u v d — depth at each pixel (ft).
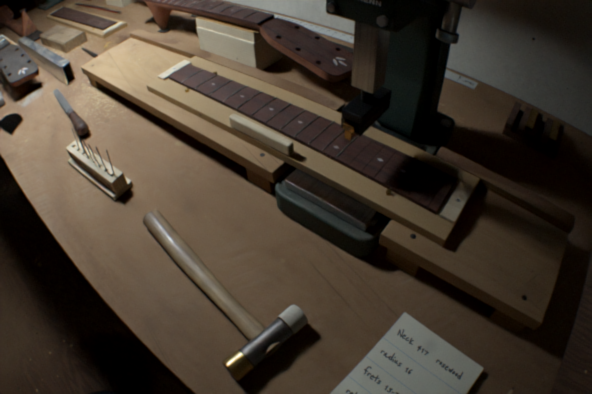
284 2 2.907
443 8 1.291
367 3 0.981
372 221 1.391
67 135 2.010
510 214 1.351
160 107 1.865
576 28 1.633
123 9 3.374
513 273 1.181
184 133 1.953
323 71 1.966
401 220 1.330
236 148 1.632
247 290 1.358
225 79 1.899
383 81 1.275
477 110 2.037
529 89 2.082
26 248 4.995
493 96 2.137
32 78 2.332
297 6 2.857
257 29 2.150
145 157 1.843
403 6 0.978
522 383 1.049
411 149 1.543
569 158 1.769
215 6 2.322
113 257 1.452
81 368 3.823
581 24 1.596
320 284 1.367
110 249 1.479
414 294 1.322
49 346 3.971
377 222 1.404
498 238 1.282
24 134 2.059
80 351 3.973
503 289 1.144
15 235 5.161
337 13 1.064
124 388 3.708
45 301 4.408
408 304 1.297
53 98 2.314
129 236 1.523
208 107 1.773
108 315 4.333
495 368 1.102
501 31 1.981
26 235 5.164
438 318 1.252
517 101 2.110
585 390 3.313
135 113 2.102
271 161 1.573
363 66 1.202
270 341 1.156
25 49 2.810
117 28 2.962
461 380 1.069
